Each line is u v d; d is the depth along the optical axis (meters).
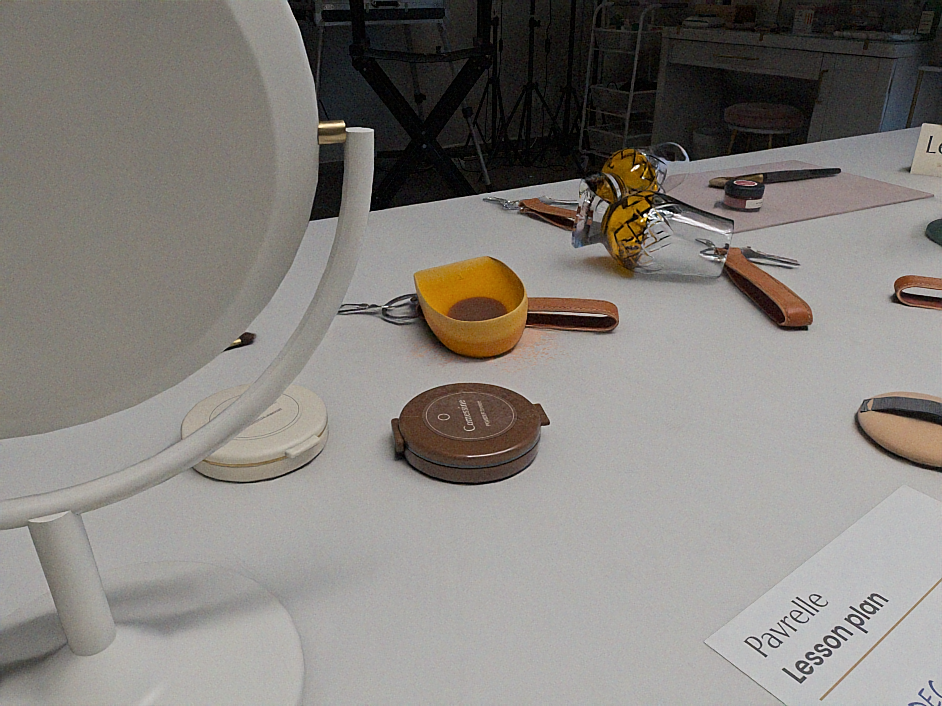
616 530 0.308
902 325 0.491
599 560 0.292
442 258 0.610
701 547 0.298
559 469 0.347
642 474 0.343
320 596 0.275
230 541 0.302
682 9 4.094
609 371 0.433
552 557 0.294
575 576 0.284
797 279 0.567
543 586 0.279
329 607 0.270
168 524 0.311
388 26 3.954
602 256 0.614
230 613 0.253
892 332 0.481
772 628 0.260
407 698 0.235
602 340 0.471
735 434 0.373
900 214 0.728
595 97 4.224
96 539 0.302
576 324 0.485
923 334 0.479
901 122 2.839
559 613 0.267
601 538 0.304
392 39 3.994
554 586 0.279
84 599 0.205
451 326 0.433
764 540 0.302
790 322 0.479
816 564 0.289
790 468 0.347
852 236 0.664
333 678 0.242
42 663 0.229
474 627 0.262
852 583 0.279
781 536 0.304
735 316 0.504
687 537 0.304
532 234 0.667
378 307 0.498
